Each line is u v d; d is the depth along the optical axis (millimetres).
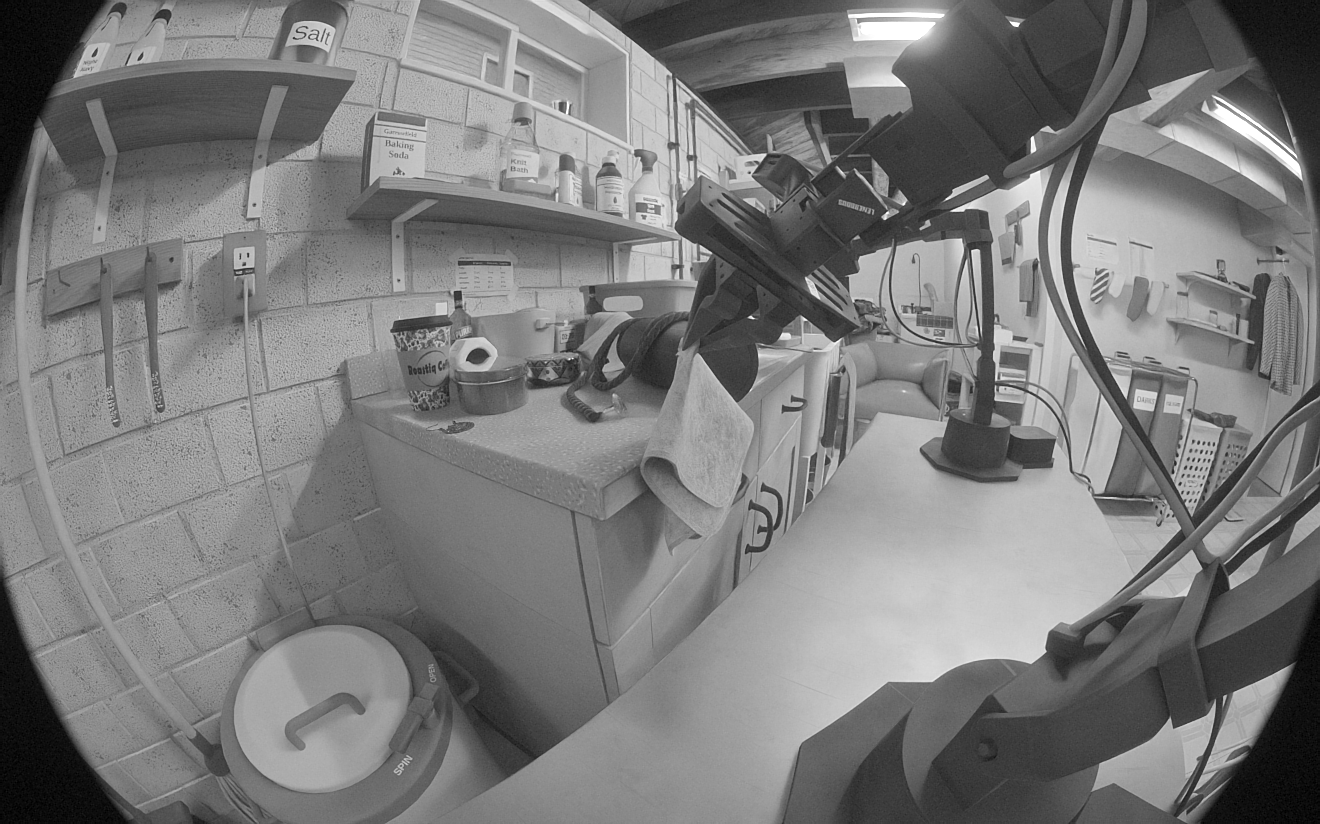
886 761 115
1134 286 1027
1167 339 953
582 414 407
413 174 465
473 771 289
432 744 243
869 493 513
